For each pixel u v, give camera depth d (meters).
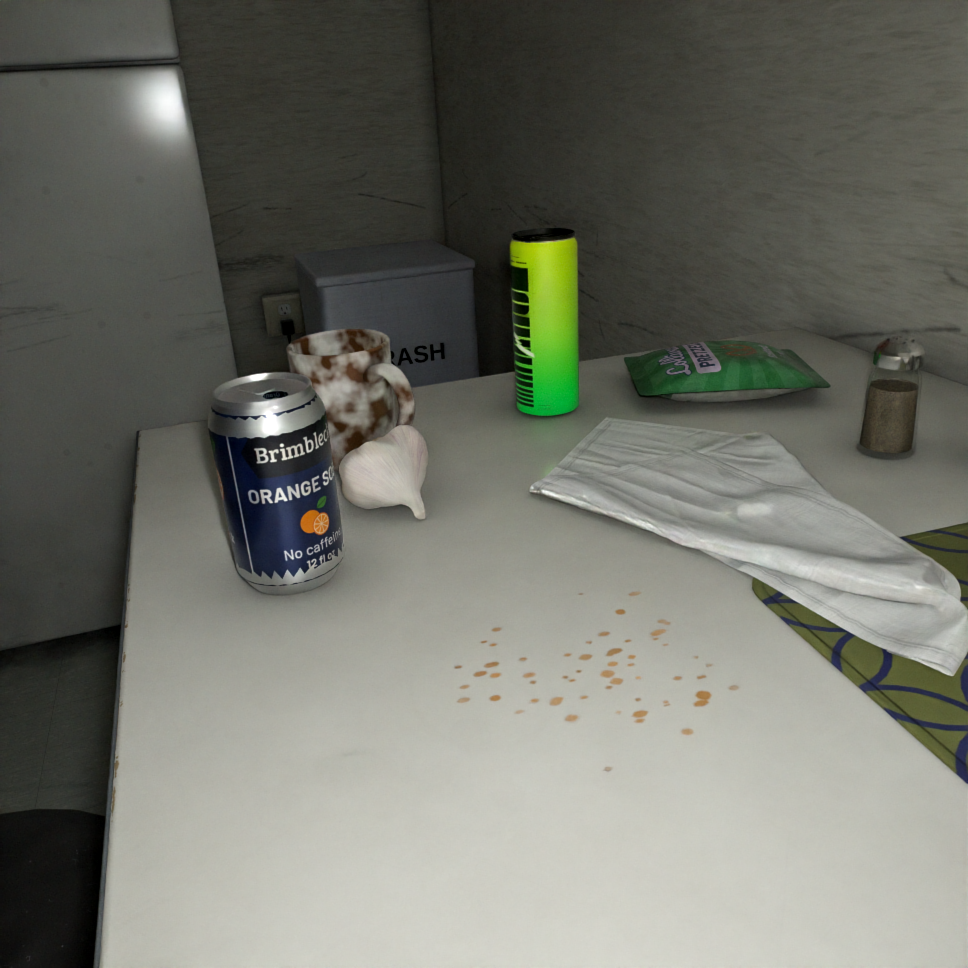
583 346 1.622
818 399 0.771
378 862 0.332
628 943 0.295
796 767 0.365
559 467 0.662
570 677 0.429
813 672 0.422
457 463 0.683
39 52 1.380
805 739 0.380
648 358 0.821
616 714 0.402
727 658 0.436
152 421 1.652
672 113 1.196
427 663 0.446
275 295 2.248
